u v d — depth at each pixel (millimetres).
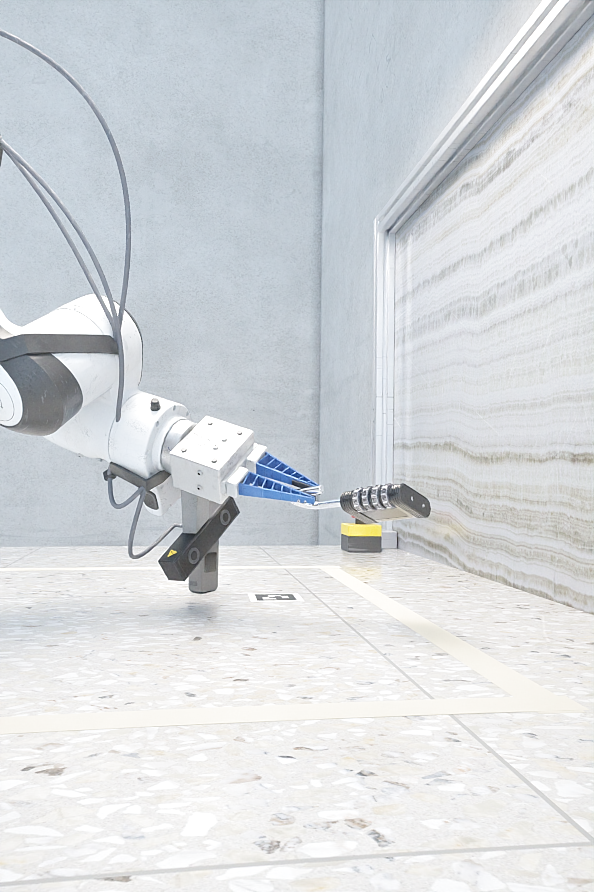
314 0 3117
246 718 470
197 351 2998
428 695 525
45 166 2932
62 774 382
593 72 874
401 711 488
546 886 285
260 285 3045
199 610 840
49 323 730
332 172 2883
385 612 842
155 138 3000
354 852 307
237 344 3024
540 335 982
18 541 2872
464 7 1553
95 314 760
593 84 873
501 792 367
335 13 2885
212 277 3017
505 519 1075
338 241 2748
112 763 397
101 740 430
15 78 2926
